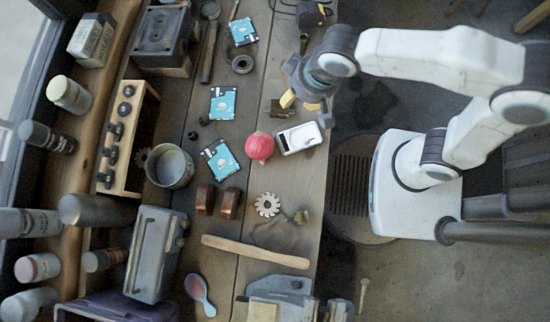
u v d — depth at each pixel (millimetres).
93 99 675
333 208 1331
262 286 692
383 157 781
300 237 725
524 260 1442
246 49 825
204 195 681
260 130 779
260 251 685
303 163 758
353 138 1384
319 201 738
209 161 764
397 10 1784
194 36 806
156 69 775
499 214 584
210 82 812
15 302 479
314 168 754
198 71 821
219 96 795
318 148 762
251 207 744
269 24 838
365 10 1792
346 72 404
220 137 781
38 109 575
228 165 759
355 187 1341
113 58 710
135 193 725
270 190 750
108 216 604
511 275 1432
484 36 277
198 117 763
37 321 579
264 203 744
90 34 618
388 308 1457
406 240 1520
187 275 712
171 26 703
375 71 391
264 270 714
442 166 567
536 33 1714
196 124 791
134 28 757
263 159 729
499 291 1421
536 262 1434
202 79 791
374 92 1681
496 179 602
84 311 504
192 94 808
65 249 609
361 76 1703
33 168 582
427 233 737
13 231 454
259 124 782
